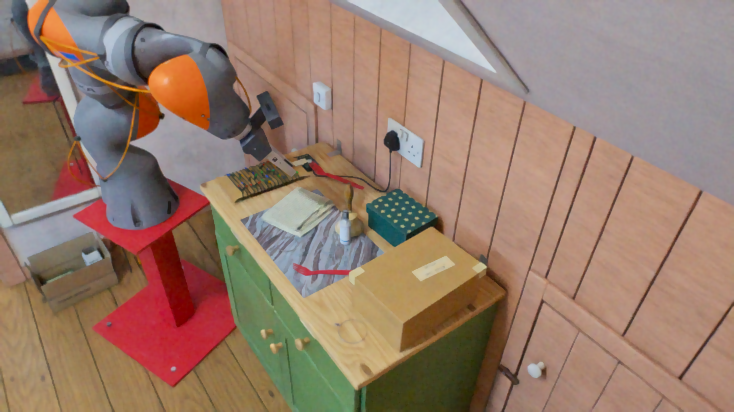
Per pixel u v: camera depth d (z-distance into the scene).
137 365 2.004
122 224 1.713
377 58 1.425
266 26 1.921
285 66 1.912
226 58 1.070
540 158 1.082
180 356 2.024
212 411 1.863
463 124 1.237
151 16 2.064
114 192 1.670
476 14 0.751
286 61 1.891
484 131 1.189
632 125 0.759
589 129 0.941
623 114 0.739
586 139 0.974
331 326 1.222
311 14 1.628
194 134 2.454
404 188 1.549
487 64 0.977
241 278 1.715
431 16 1.092
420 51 1.269
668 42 0.470
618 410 1.138
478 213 1.311
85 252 2.328
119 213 1.701
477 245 1.361
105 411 1.855
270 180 1.636
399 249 1.263
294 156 1.777
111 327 2.124
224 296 2.265
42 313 2.188
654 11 0.438
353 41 1.494
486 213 1.286
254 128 1.188
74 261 2.341
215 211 1.647
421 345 1.189
